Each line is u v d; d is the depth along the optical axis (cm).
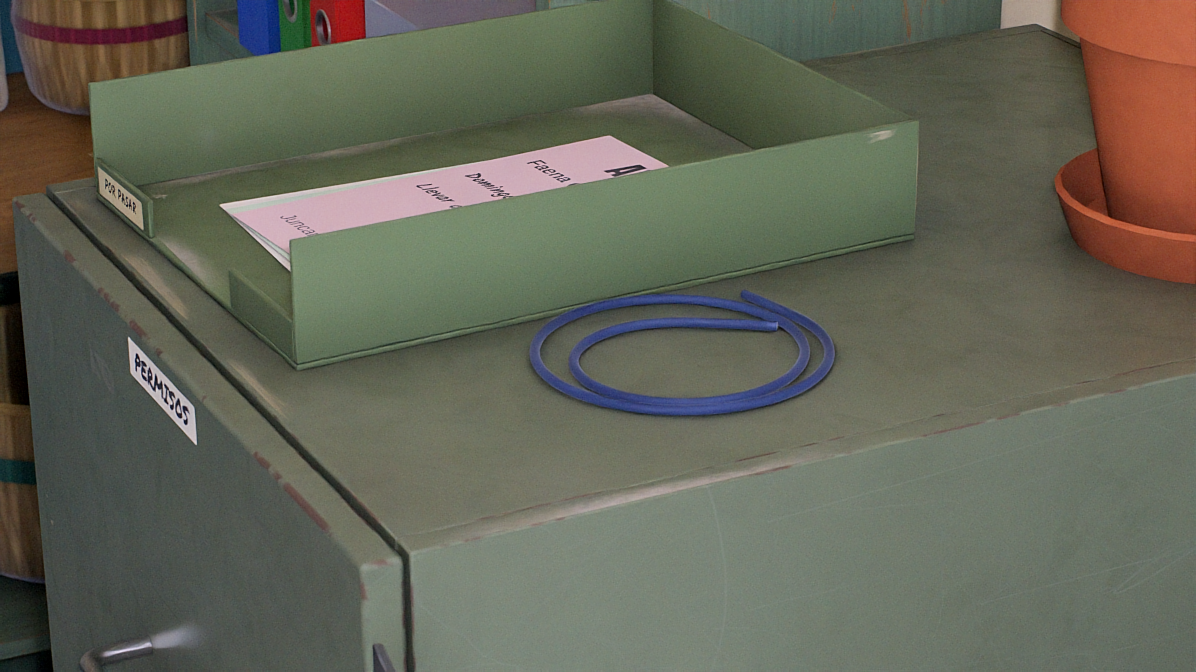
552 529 113.4
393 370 126.7
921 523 121.8
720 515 116.9
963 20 175.4
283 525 117.7
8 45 306.4
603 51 158.0
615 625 116.4
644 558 115.9
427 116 154.1
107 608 145.2
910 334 130.0
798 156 135.7
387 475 117.0
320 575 114.7
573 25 156.5
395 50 151.8
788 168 135.7
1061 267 137.3
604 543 114.7
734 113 153.0
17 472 284.2
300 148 151.1
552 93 157.4
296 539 116.6
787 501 118.2
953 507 122.3
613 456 118.5
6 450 284.0
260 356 128.1
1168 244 134.2
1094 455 124.9
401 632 112.1
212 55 219.9
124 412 135.9
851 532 120.2
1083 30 134.2
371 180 147.8
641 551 115.7
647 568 116.1
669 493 115.4
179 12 291.9
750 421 121.6
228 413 123.1
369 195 145.3
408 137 154.0
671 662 118.3
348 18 193.5
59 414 146.8
